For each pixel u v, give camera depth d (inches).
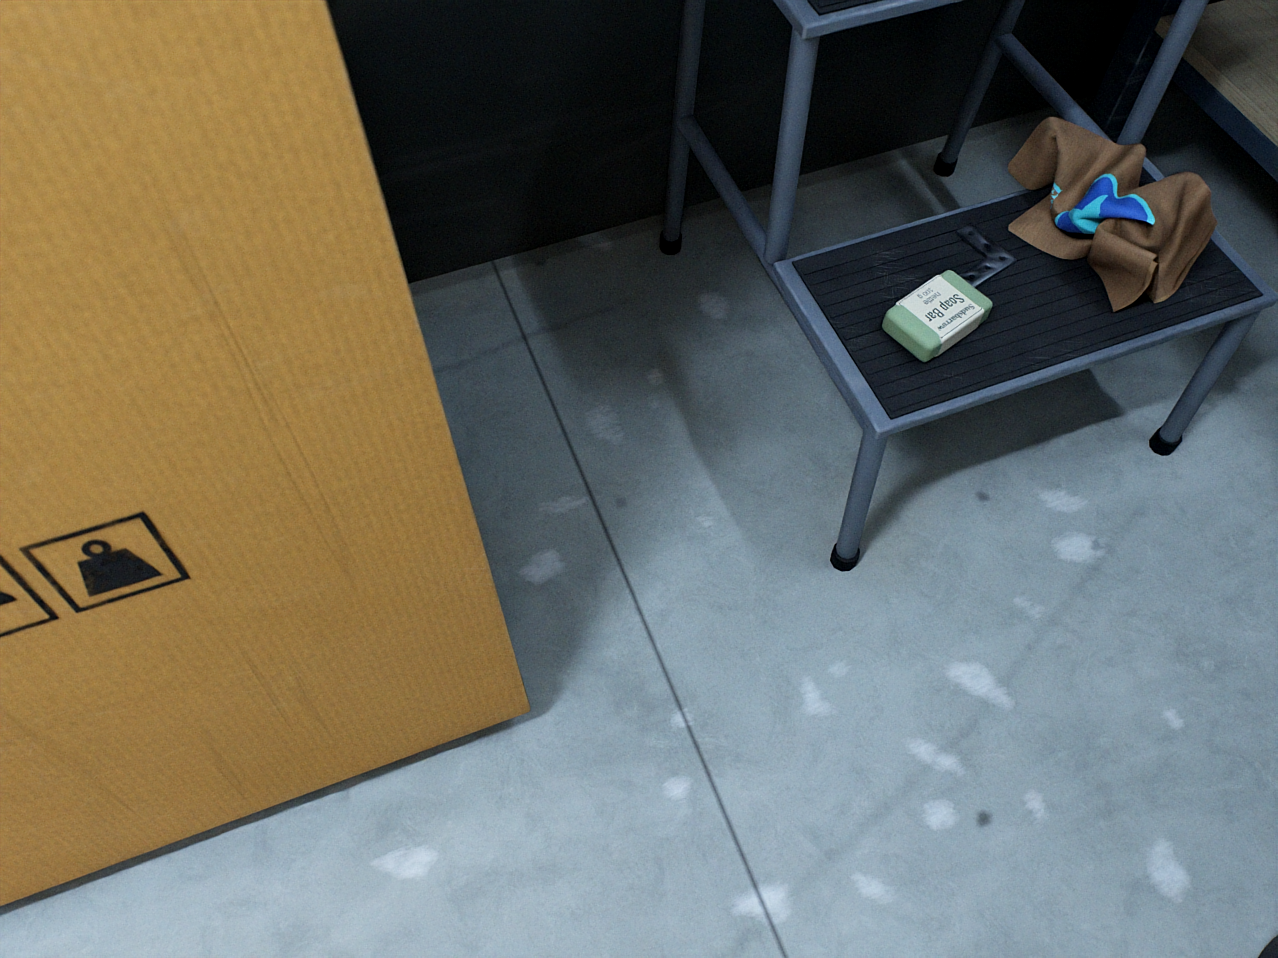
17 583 23.52
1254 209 52.17
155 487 22.88
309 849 35.51
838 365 35.06
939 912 34.45
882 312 36.15
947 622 40.06
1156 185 35.58
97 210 17.98
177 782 31.58
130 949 33.82
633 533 42.15
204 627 26.93
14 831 30.41
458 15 38.94
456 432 44.81
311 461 24.02
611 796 36.48
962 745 37.47
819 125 50.95
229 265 19.66
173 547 24.41
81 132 16.93
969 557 41.58
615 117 45.77
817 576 41.12
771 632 39.83
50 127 16.70
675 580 41.01
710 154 41.38
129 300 19.45
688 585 40.90
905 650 39.44
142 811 32.04
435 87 41.13
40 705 26.76
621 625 39.98
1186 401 41.66
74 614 24.90
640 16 41.96
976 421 45.16
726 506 42.84
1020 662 39.18
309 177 18.93
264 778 33.19
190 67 16.81
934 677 38.86
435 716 34.22
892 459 44.09
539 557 41.56
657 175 49.65
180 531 24.11
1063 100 43.27
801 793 36.55
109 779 30.20
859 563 41.43
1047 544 41.90
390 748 34.65
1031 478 43.59
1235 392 46.02
